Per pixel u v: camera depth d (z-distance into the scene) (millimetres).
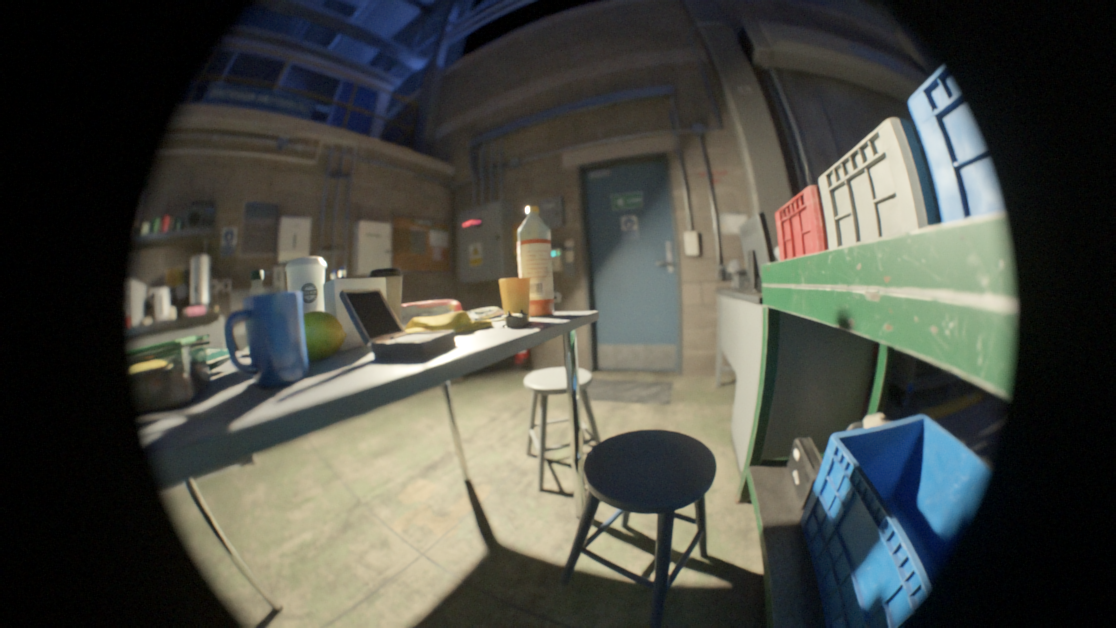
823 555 262
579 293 2683
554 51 2419
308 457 964
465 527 780
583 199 2592
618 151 2355
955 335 58
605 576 575
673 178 2209
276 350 161
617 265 2614
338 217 1763
